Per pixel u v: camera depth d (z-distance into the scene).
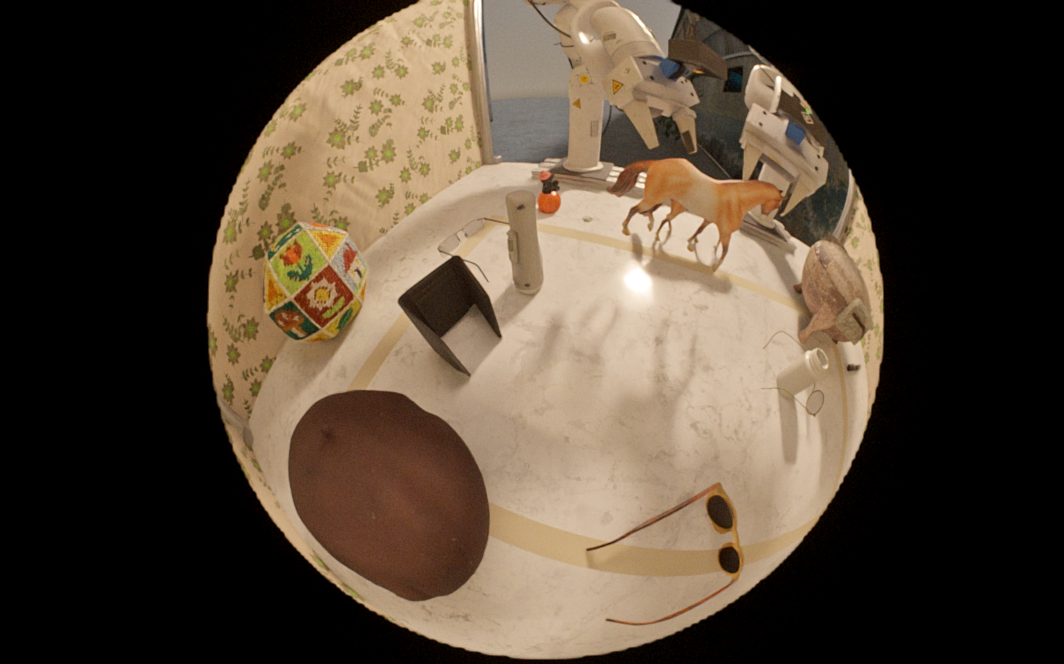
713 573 0.111
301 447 0.107
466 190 0.628
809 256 0.259
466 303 0.328
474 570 0.118
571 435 0.233
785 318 0.317
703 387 0.256
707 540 0.144
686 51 0.106
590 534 0.169
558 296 0.353
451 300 0.293
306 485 0.085
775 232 0.457
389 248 0.459
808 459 0.161
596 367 0.281
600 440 0.228
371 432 0.136
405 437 0.150
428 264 0.413
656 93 0.182
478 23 0.337
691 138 0.224
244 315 0.191
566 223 0.484
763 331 0.303
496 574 0.142
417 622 0.069
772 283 0.376
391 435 0.144
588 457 0.218
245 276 0.181
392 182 0.464
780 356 0.271
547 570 0.146
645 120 0.189
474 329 0.319
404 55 0.269
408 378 0.273
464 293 0.315
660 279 0.375
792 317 0.318
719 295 0.352
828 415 0.188
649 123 0.192
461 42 0.375
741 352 0.282
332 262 0.238
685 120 0.216
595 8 0.156
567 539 0.167
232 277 0.145
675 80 0.168
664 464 0.206
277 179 0.186
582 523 0.176
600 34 0.163
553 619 0.104
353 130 0.297
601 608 0.111
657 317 0.326
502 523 0.177
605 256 0.412
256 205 0.160
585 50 0.220
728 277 0.381
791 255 0.455
